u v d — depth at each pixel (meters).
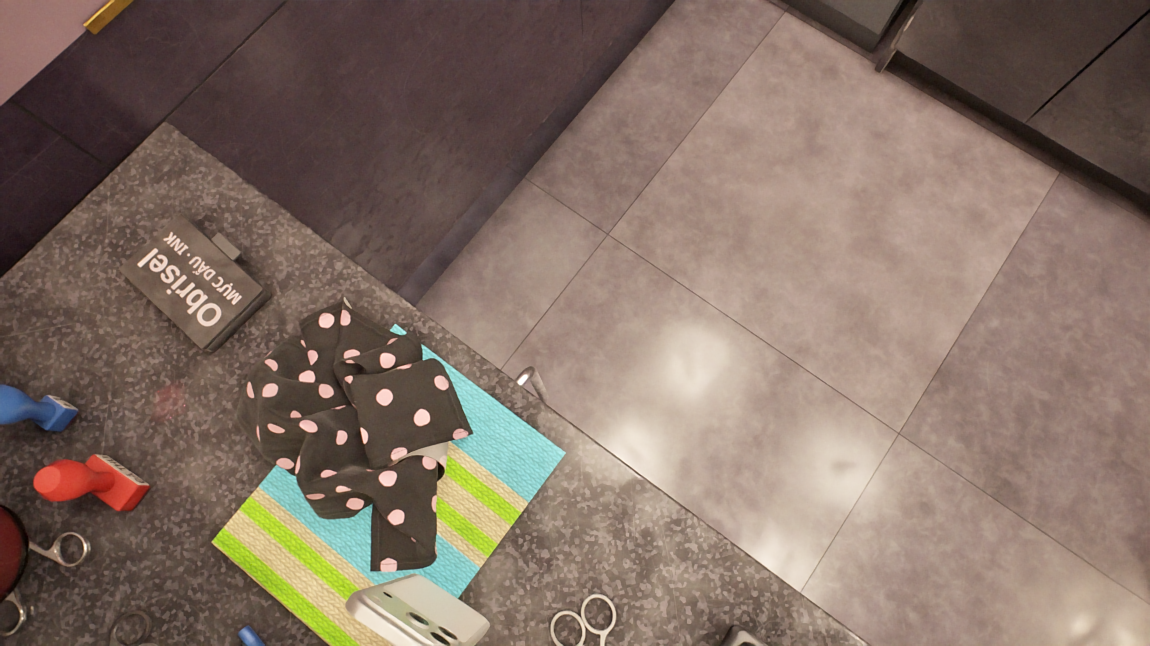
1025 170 1.599
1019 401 1.455
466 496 0.523
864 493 1.404
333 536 0.515
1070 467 1.418
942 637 1.332
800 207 1.573
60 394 0.547
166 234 0.564
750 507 1.396
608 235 1.554
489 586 0.509
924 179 1.593
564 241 1.550
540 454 0.531
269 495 0.523
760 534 1.382
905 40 1.518
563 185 1.587
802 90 1.655
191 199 0.593
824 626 0.502
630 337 1.491
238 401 0.546
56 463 0.464
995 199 1.579
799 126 1.629
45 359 0.555
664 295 1.516
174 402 0.545
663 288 1.520
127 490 0.508
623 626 0.502
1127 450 1.428
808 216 1.567
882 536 1.382
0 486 0.528
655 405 1.452
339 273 0.575
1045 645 1.329
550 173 1.595
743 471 1.415
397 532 0.514
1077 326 1.499
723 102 1.646
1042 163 1.604
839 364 1.475
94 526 0.520
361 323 0.549
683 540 0.518
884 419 1.444
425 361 0.534
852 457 1.423
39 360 0.554
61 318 0.564
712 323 1.499
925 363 1.476
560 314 1.504
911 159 1.606
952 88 1.630
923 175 1.595
